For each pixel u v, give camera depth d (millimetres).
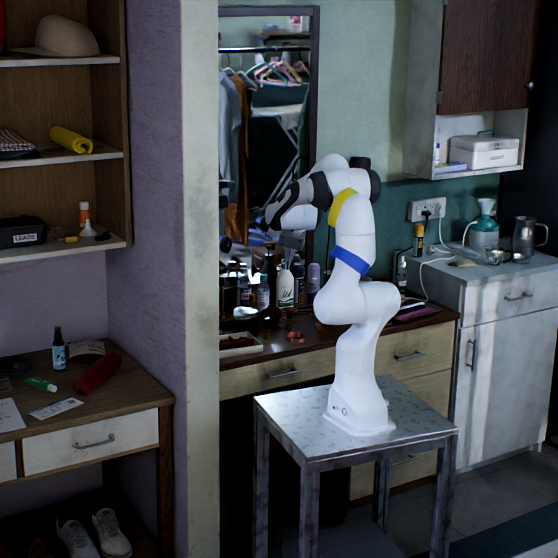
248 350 3084
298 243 3158
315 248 3649
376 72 3577
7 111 2892
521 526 3469
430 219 3917
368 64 3548
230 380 3059
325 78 3465
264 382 3133
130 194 2921
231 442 3397
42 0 2858
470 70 3551
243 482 3490
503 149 3784
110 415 2723
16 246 2837
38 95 2928
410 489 3711
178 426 2850
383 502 3085
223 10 3132
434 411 2735
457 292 3532
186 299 2676
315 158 3480
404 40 3604
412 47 3602
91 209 3120
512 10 3579
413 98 3640
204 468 2868
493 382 3723
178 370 2788
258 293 3422
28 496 3292
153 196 2765
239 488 3706
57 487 3342
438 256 3777
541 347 3817
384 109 3643
